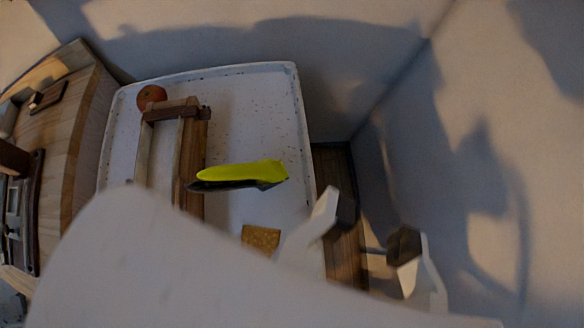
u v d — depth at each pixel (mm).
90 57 324
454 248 423
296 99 400
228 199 360
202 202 344
